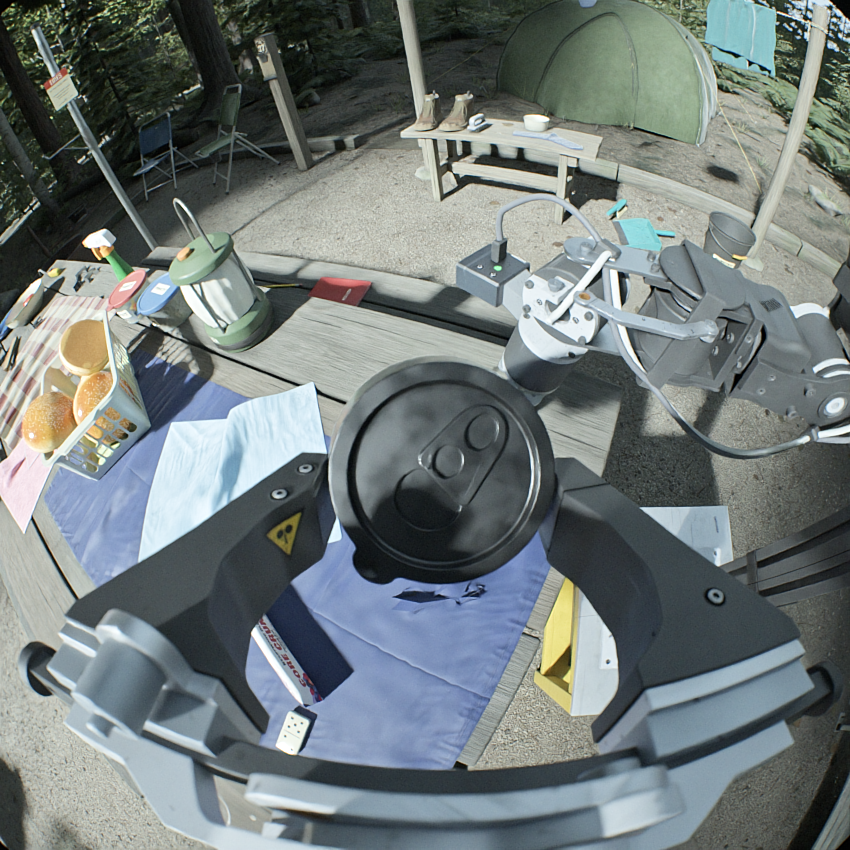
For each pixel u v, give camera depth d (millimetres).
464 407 99
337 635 349
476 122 1556
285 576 99
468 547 101
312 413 479
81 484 483
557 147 1402
